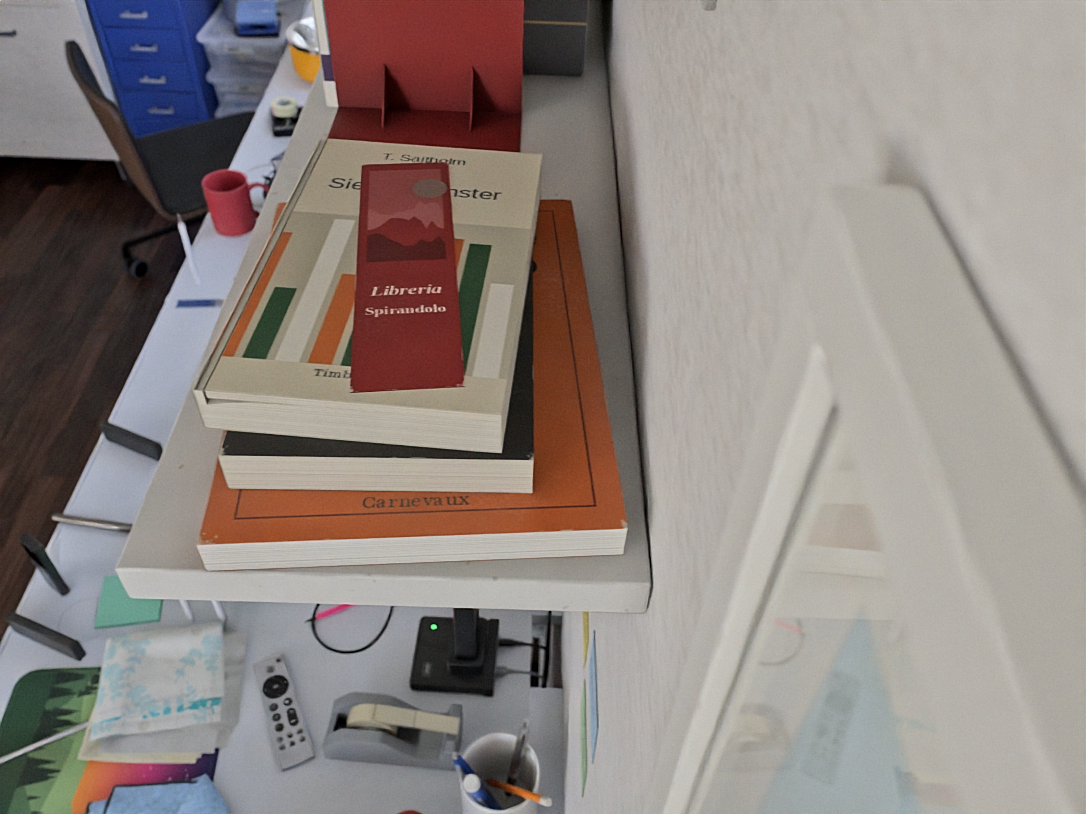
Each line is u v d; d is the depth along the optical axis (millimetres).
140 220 3058
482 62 617
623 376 458
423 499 375
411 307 393
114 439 1334
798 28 192
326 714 1062
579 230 547
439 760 1000
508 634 1143
